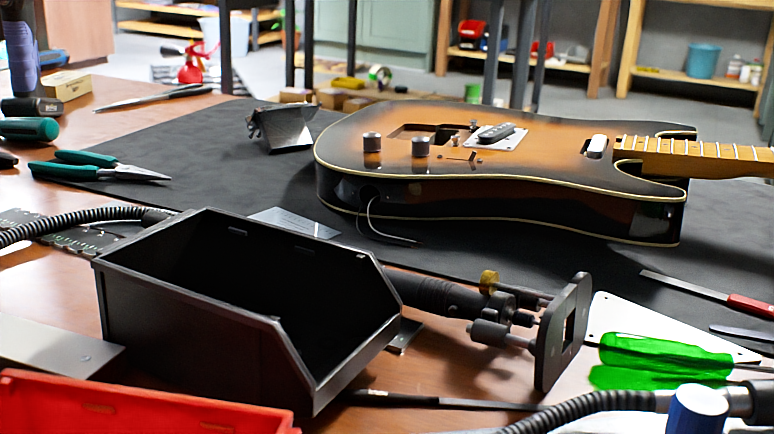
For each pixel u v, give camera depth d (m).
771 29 4.534
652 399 0.422
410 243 0.658
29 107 0.914
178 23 6.175
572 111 4.380
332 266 0.485
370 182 0.677
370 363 0.483
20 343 0.447
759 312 0.563
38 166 0.770
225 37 3.070
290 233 0.493
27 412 0.335
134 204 0.717
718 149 0.695
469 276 0.603
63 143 0.887
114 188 0.747
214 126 0.977
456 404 0.443
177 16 6.477
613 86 5.140
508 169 0.679
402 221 0.704
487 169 0.680
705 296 0.590
